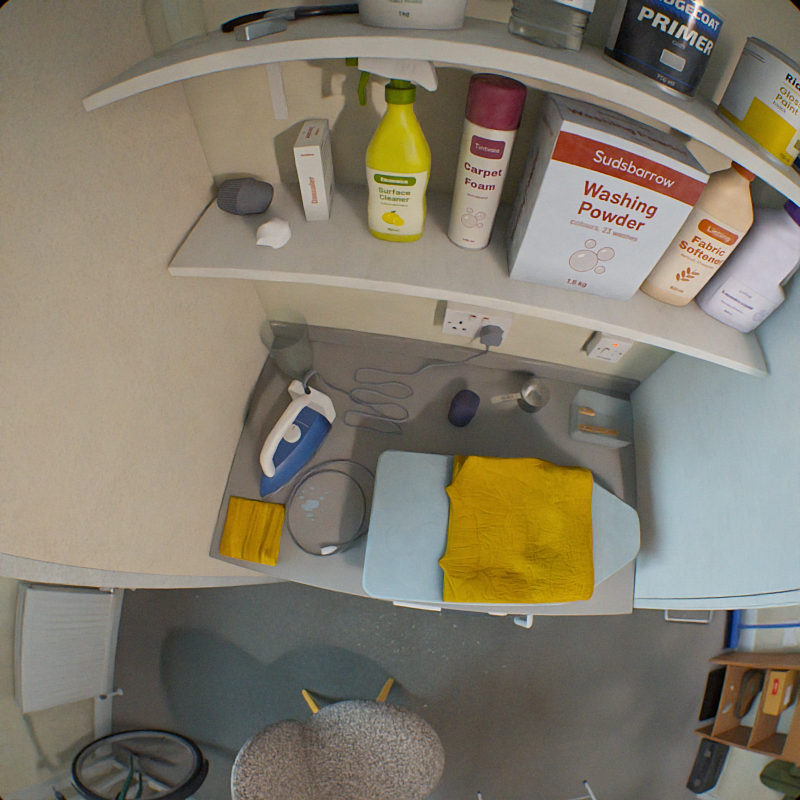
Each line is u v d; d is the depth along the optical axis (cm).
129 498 48.9
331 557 78.4
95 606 114.5
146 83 21.5
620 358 86.0
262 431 90.4
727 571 46.4
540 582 63.1
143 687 123.1
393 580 68.2
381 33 20.1
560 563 64.3
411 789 79.3
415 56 20.8
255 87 39.9
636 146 26.3
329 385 94.5
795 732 45.0
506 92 28.2
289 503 82.1
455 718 128.5
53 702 71.1
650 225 34.3
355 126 46.2
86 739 86.1
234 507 81.4
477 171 38.1
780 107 13.7
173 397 59.5
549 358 92.8
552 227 38.3
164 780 98.0
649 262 39.4
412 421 92.6
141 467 51.9
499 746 121.0
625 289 44.7
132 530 49.6
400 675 138.0
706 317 47.4
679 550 62.6
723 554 48.9
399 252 49.0
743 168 25.2
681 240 37.4
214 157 51.9
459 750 120.8
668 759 103.9
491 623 148.6
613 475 87.3
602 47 27.3
